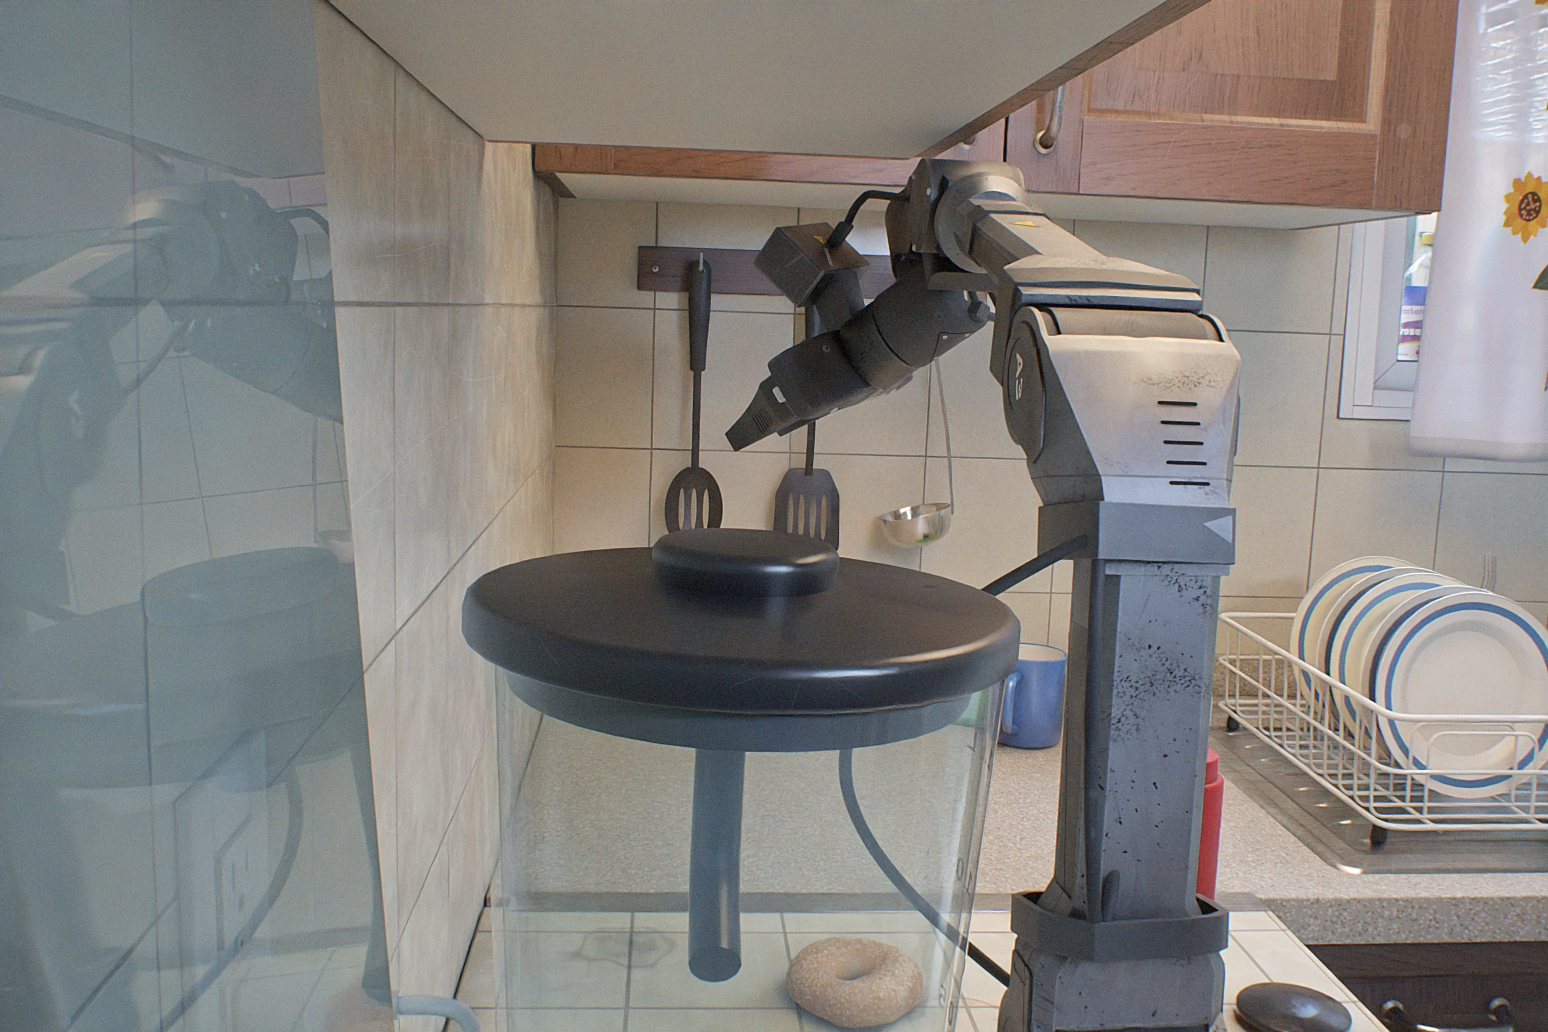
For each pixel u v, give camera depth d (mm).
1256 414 1648
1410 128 1298
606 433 1595
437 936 822
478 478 957
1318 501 1669
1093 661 517
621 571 384
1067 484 542
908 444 1622
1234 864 1151
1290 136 1291
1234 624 1503
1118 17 485
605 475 1601
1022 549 1650
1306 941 1093
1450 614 1262
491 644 329
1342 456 1663
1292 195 1299
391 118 632
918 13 492
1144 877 541
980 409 1622
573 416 1589
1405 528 1682
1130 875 541
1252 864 1152
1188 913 546
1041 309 584
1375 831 1216
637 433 1597
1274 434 1653
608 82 670
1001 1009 587
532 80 671
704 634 319
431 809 792
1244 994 899
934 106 710
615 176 1271
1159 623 529
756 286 1568
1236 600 1679
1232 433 546
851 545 1634
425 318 735
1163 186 1289
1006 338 599
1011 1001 573
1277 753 1471
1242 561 1673
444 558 819
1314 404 1651
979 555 1647
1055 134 1245
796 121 786
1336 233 1623
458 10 513
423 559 748
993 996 913
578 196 1523
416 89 691
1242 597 1679
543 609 336
